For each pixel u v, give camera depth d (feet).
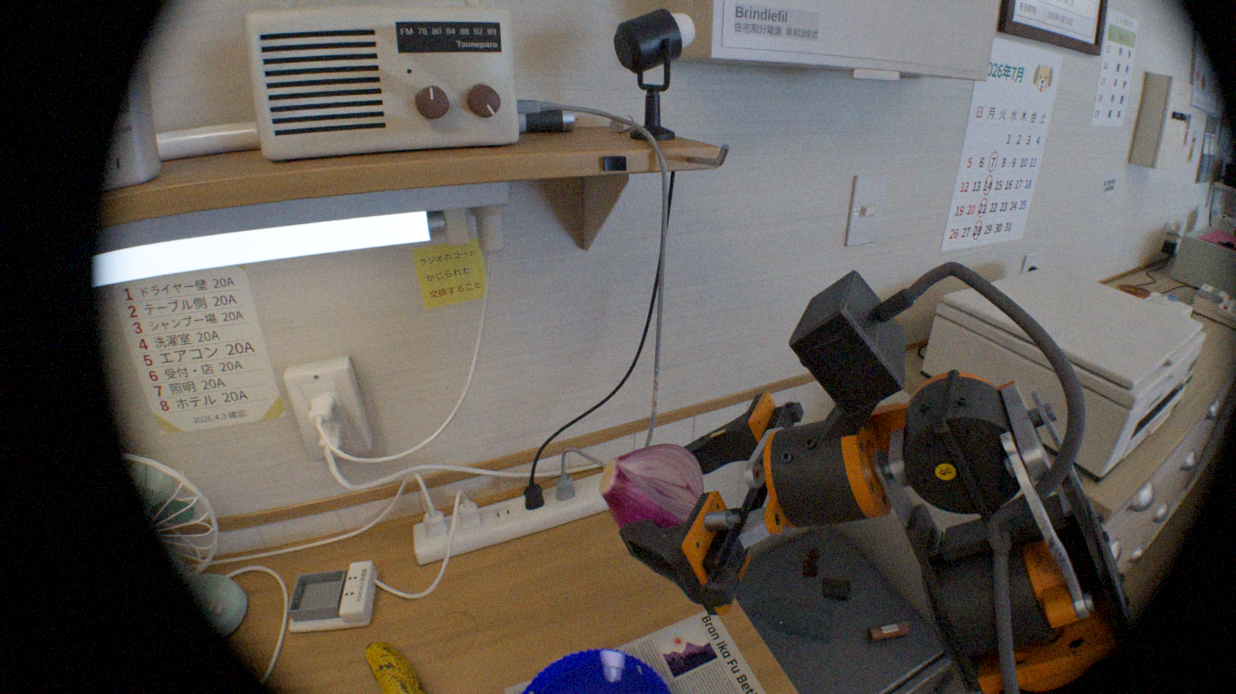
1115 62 3.431
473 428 2.143
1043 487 0.635
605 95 1.901
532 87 1.777
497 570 1.918
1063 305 2.716
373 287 1.769
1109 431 2.056
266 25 0.987
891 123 2.588
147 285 1.413
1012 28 2.693
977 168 3.036
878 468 0.847
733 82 2.114
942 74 2.124
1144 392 1.980
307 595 1.675
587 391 2.336
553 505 2.145
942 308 2.822
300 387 1.677
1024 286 2.976
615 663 1.559
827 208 2.594
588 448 2.447
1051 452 2.322
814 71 2.271
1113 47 3.356
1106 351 2.215
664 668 1.584
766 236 2.482
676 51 1.469
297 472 1.858
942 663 2.612
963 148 2.911
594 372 2.316
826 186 2.540
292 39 1.022
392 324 1.844
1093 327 2.455
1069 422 0.593
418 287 1.842
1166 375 2.121
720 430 1.214
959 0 2.020
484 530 1.998
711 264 2.394
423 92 1.149
